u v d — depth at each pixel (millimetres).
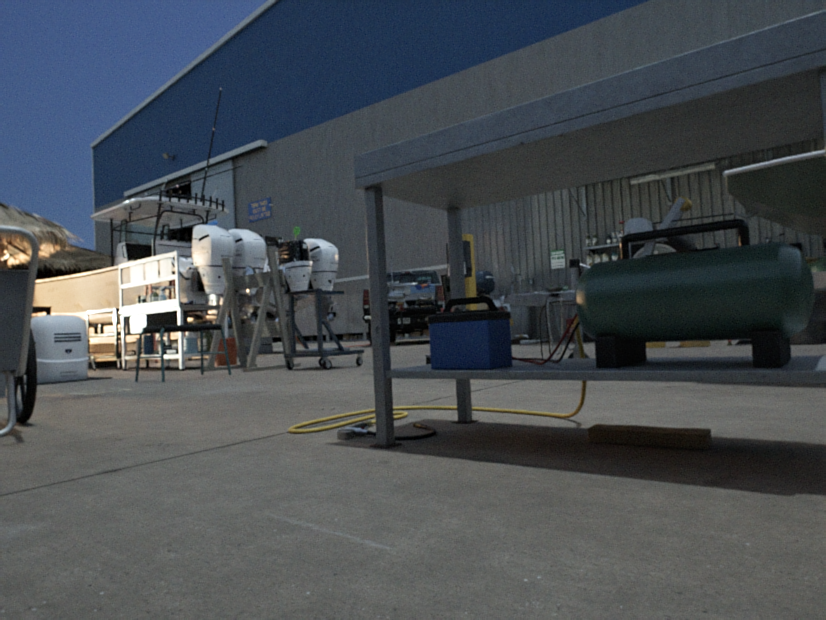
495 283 11268
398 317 14055
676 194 9233
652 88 1197
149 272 7361
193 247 10811
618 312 1337
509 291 11081
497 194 1881
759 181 2689
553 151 1444
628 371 1256
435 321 1622
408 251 24644
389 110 25295
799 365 1183
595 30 19695
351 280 26685
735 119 1277
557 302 3710
